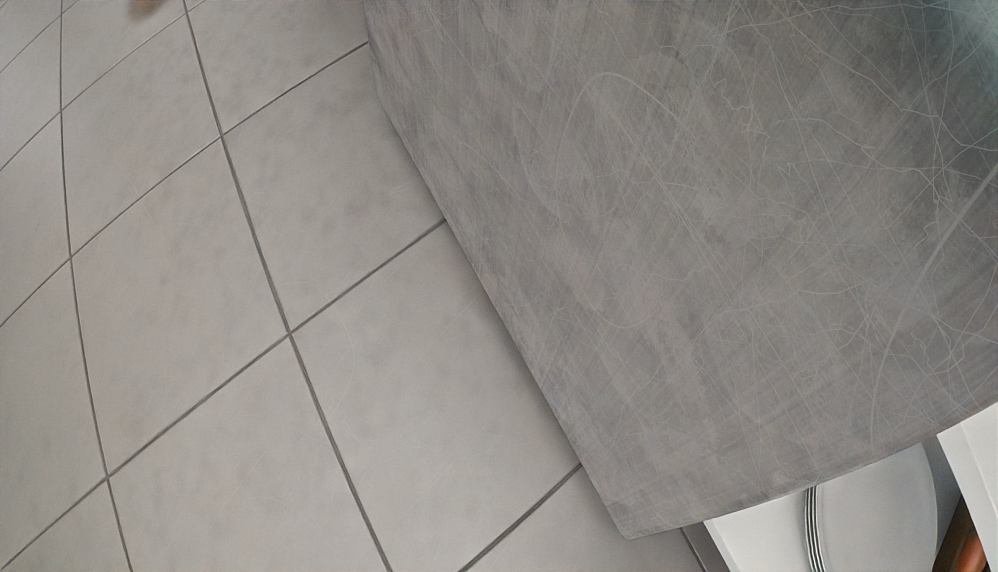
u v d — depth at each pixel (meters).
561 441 0.552
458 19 0.339
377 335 0.585
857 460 0.167
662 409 0.304
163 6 0.784
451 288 0.610
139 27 0.766
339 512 0.514
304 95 0.707
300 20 0.765
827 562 0.364
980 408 0.106
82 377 0.540
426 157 0.552
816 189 0.145
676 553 0.512
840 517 0.389
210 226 0.625
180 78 0.718
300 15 0.769
